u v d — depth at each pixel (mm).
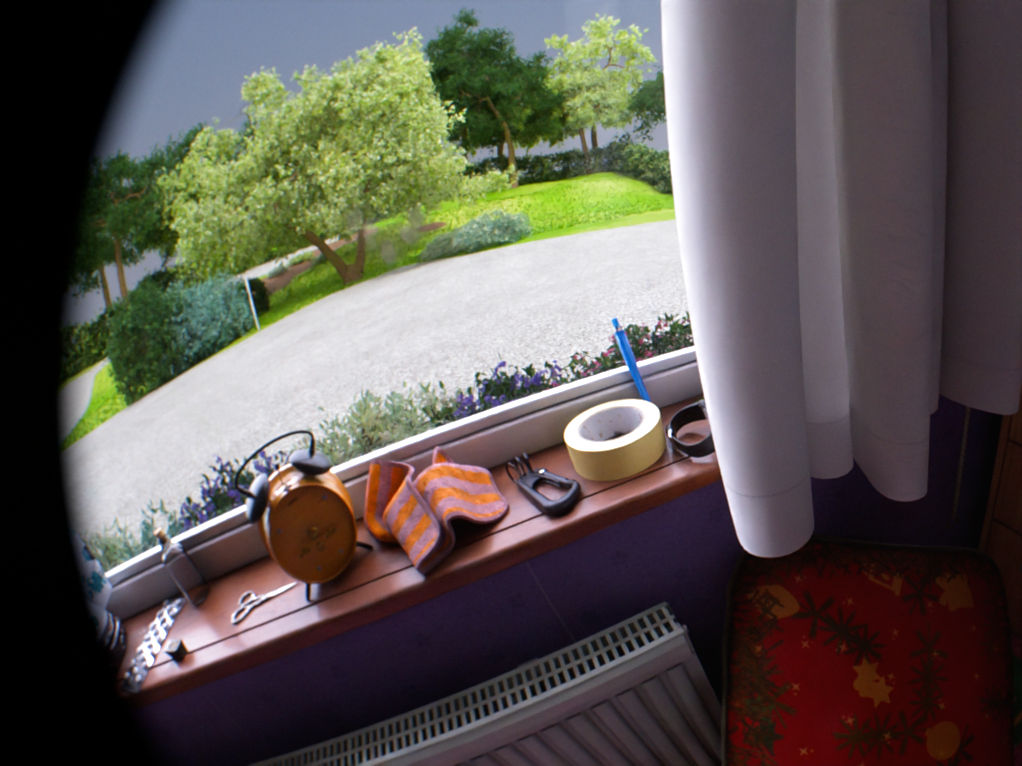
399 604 260
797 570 560
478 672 357
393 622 278
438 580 290
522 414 462
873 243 368
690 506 515
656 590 514
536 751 332
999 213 516
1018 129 464
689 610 561
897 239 362
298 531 205
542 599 406
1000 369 610
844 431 493
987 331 593
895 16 286
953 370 655
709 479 482
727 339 312
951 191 535
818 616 530
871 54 299
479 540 340
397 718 249
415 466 369
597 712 381
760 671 476
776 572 550
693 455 482
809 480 411
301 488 213
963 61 443
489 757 293
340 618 213
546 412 478
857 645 525
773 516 380
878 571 608
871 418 451
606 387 532
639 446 454
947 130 502
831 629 525
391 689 273
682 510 509
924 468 465
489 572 327
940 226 522
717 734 534
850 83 318
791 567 561
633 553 477
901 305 385
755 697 460
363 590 245
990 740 529
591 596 451
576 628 445
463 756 266
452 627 330
